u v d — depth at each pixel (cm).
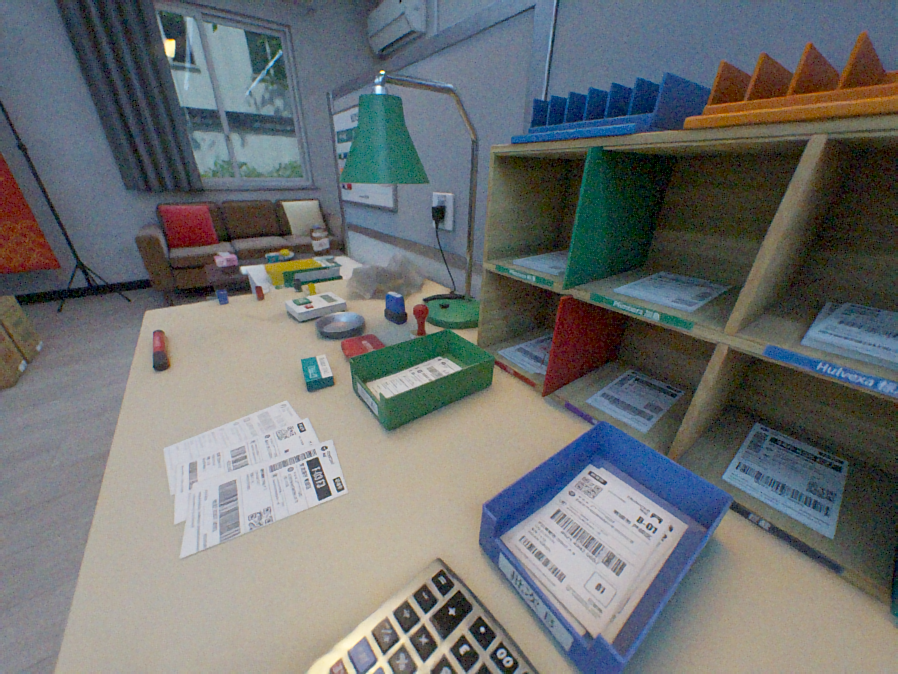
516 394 45.0
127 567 24.7
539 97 53.0
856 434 33.6
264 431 37.9
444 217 80.8
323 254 273.5
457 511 29.2
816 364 22.9
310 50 324.2
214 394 44.2
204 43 284.1
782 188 33.4
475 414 41.2
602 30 43.9
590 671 18.9
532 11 50.9
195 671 19.6
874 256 29.8
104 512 28.7
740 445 35.4
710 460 33.5
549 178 48.8
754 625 22.0
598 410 40.5
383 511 29.2
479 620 20.9
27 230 243.6
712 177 37.6
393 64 82.8
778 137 21.7
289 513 28.8
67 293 264.1
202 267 278.8
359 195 117.0
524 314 58.0
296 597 23.1
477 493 30.9
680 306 30.7
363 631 20.1
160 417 39.9
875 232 29.4
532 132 39.1
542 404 43.1
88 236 283.6
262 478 32.0
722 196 37.3
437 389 40.4
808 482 30.9
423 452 35.4
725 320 28.6
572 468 33.0
